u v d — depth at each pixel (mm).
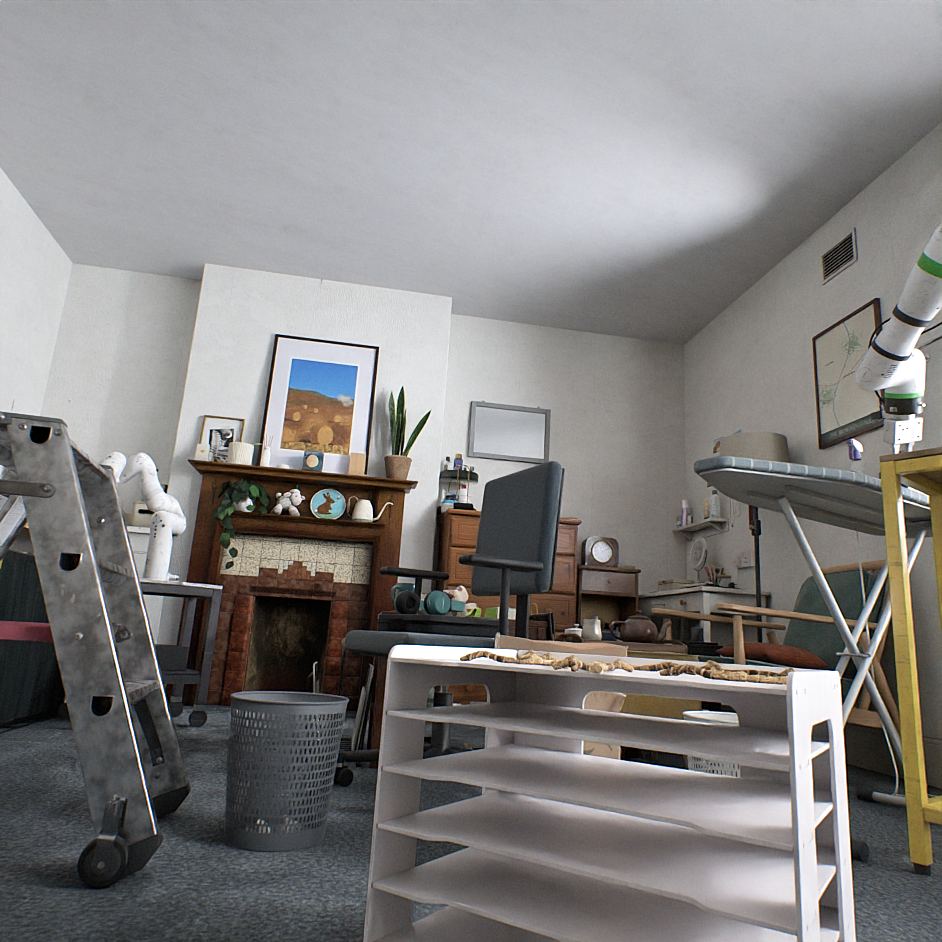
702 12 2418
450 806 915
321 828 1431
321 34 2600
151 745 1550
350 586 4019
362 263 4192
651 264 4016
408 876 826
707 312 4541
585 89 2783
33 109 3075
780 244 3747
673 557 4670
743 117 2879
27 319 3903
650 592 4299
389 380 4343
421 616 1844
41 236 3968
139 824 1187
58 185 3608
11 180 3590
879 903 1268
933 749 2565
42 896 1075
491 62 2680
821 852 801
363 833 1517
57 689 2940
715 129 2954
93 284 4389
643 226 3660
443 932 827
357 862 1323
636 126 2964
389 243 3961
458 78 2766
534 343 4835
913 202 2952
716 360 4537
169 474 4218
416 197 3531
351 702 3882
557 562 4050
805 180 3235
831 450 3320
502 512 2251
